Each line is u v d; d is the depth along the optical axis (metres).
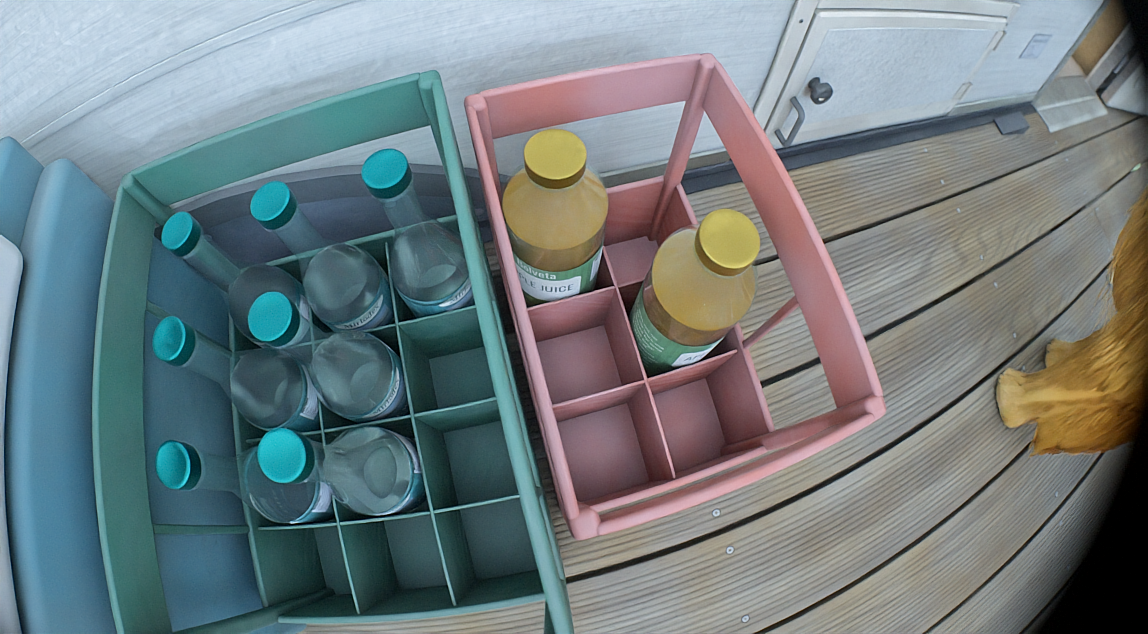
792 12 0.422
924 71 0.523
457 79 0.434
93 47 0.277
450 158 0.290
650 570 0.447
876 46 0.465
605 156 0.590
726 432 0.488
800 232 0.296
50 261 0.241
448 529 0.405
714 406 0.514
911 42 0.464
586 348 0.558
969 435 0.447
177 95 0.353
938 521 0.405
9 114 0.279
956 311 0.532
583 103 0.380
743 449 0.426
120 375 0.264
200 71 0.342
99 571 0.191
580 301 0.480
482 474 0.502
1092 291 0.490
